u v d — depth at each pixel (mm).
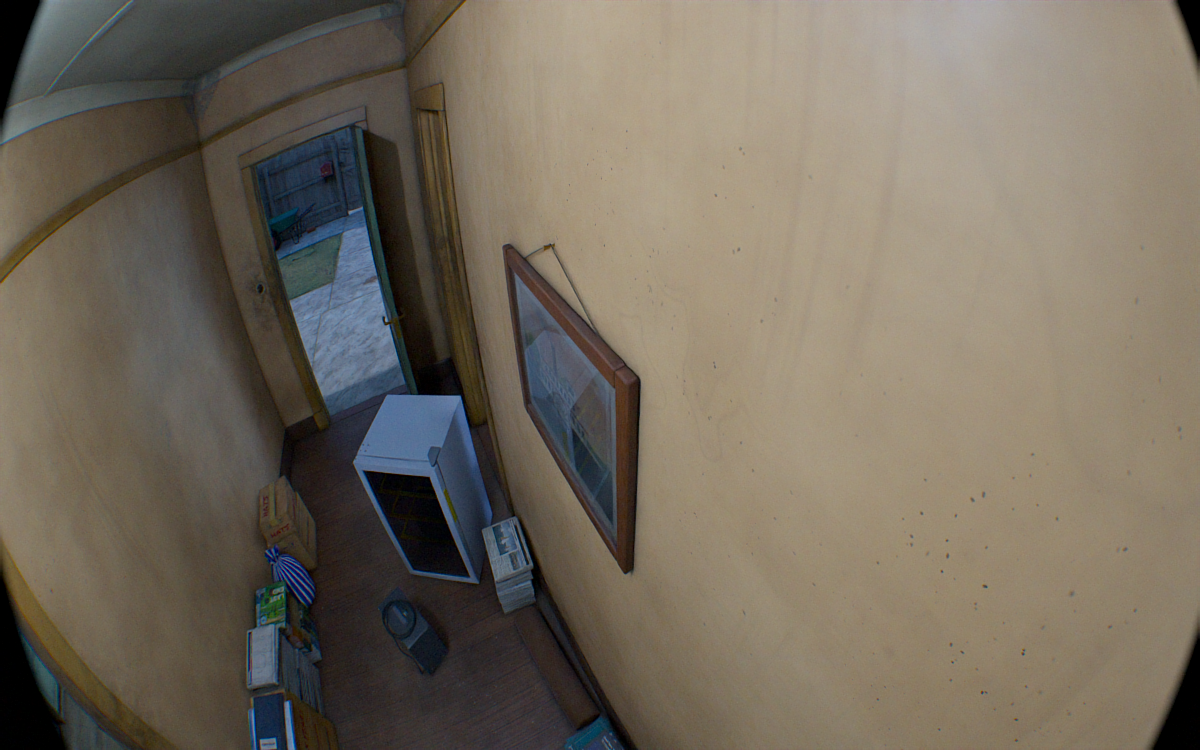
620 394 540
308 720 1107
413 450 1722
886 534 244
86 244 476
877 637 258
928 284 186
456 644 1818
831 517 294
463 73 959
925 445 206
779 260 288
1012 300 137
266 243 2211
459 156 1216
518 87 643
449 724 1482
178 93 1185
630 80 382
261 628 1227
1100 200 72
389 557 2180
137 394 833
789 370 306
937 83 144
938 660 198
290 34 1720
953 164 152
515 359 1147
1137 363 60
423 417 1891
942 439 193
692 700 663
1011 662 134
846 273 239
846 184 220
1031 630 122
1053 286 111
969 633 173
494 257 1078
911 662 224
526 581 1928
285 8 1267
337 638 1706
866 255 221
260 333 2403
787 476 333
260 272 2259
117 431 643
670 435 498
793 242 272
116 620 346
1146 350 53
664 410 496
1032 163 107
